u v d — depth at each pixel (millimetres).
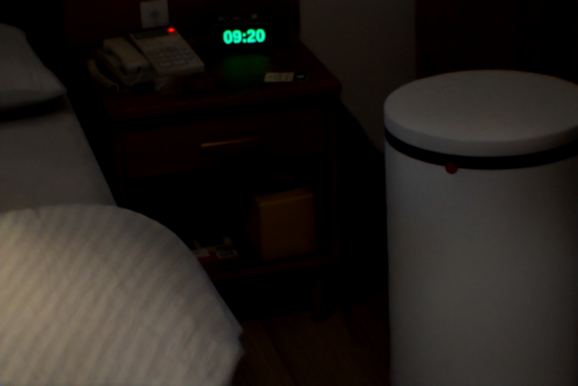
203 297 2285
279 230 3426
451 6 3605
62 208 2517
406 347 2804
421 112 2679
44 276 2327
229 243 3521
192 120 3263
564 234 2673
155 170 3280
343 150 3841
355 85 3792
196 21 3606
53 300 2254
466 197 2620
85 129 3628
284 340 3472
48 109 3204
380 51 3778
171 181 3709
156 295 2248
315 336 3483
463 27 3627
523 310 2688
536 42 3670
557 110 2659
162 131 3255
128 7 3556
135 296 2246
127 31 3574
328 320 3549
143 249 2394
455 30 3627
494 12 3627
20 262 2374
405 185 2688
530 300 2685
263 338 3484
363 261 3818
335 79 3311
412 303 2756
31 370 2071
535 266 2665
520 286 2671
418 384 2802
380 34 3763
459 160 2600
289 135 3328
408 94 2765
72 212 2504
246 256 3466
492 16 3630
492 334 2700
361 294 3659
